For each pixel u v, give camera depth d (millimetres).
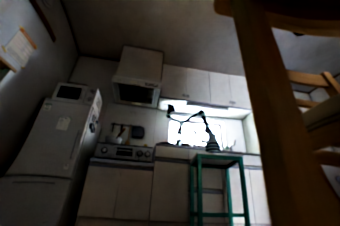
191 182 1756
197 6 2178
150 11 2261
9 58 1552
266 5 426
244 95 2716
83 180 1902
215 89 2667
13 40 1578
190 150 1972
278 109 253
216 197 1789
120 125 2489
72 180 1580
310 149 231
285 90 275
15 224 1346
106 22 2417
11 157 1713
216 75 2805
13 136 1686
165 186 1751
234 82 2805
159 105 2623
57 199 1434
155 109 2716
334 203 202
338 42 2556
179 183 1788
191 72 2738
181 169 1857
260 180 1957
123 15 2321
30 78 1797
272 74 286
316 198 201
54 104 1810
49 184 1473
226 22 2344
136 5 2198
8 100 1579
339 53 2714
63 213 1454
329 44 2573
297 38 2484
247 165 2028
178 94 2499
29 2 1738
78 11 2284
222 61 2946
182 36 2566
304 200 197
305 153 227
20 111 1721
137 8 2232
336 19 437
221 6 468
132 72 2531
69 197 1539
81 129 1745
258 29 341
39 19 1844
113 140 1986
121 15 2322
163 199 1693
